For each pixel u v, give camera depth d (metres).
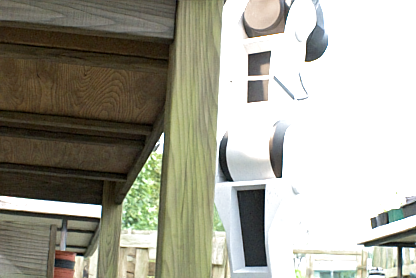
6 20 1.086
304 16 1.753
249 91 1.752
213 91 1.112
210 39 1.131
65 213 3.160
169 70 1.154
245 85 1.750
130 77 1.368
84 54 1.241
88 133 1.767
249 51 1.767
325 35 1.951
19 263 1.152
